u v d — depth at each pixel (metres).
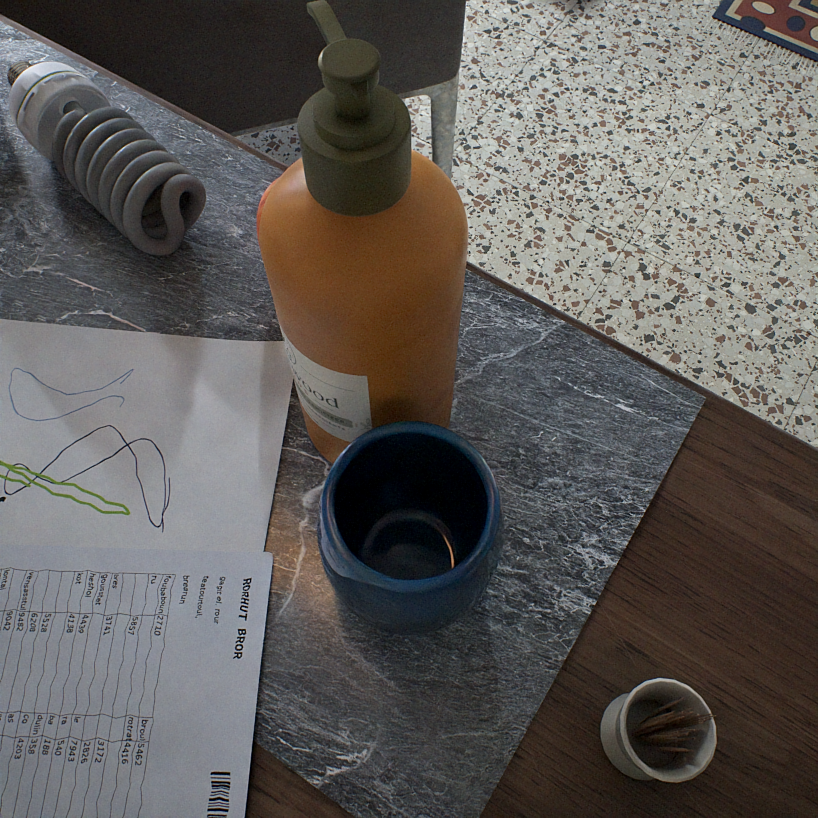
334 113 0.250
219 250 0.487
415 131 1.663
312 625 0.389
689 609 0.395
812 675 0.382
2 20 0.579
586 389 0.447
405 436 0.340
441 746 0.366
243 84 1.184
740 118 1.686
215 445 0.430
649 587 0.400
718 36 1.797
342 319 0.287
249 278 0.478
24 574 0.398
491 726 0.370
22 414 0.437
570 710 0.374
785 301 1.484
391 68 1.246
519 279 1.501
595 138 1.658
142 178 0.441
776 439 0.436
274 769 0.362
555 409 0.441
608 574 0.401
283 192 0.289
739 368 1.420
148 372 0.449
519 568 0.402
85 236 0.491
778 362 1.426
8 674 0.379
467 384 0.448
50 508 0.414
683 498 0.421
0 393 0.443
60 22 1.011
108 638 0.385
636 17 1.822
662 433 0.435
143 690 0.375
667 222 1.563
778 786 0.360
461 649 0.385
